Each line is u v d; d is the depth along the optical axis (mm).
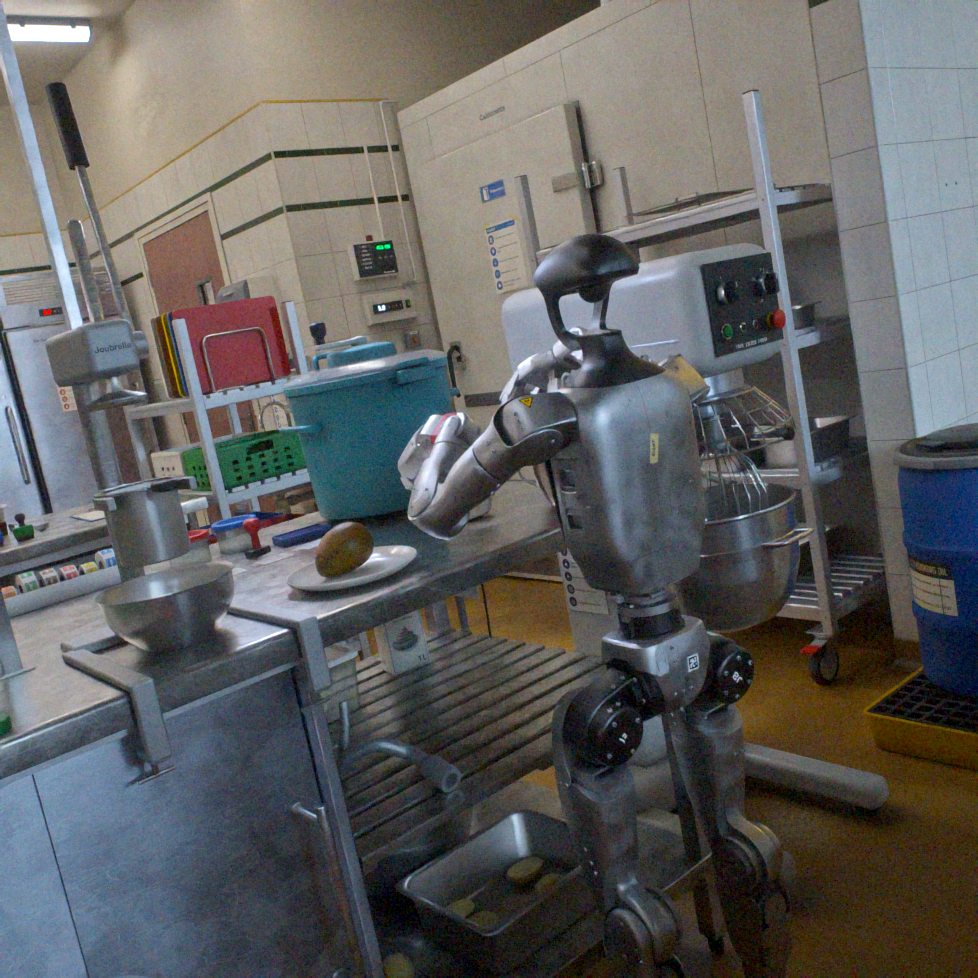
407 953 1720
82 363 1256
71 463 5719
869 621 3366
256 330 3625
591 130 3882
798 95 3194
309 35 4532
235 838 1288
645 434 1311
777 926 1528
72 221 1249
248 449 3725
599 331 1385
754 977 1571
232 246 4897
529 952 1637
